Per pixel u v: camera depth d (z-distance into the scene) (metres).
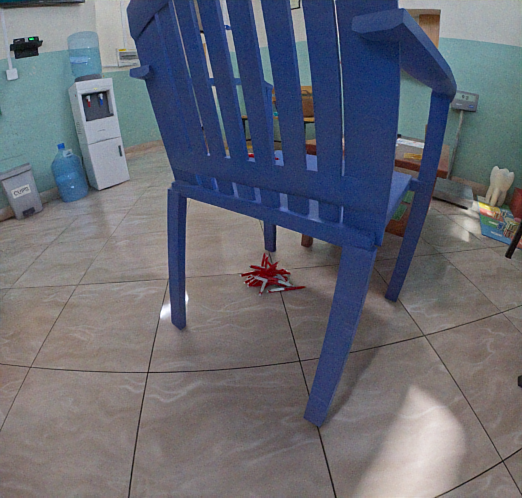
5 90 1.308
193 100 0.368
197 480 0.392
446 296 0.789
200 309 0.809
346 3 0.169
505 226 1.250
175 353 0.663
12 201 1.510
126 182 2.146
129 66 3.060
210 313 0.793
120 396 0.543
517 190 1.458
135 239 1.220
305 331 0.718
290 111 0.280
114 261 1.058
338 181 0.306
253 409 0.527
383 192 0.280
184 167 0.495
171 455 0.433
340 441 0.447
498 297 0.749
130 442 0.449
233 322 0.759
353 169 0.288
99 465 0.395
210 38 0.266
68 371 0.589
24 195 1.570
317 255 1.047
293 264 1.000
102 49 2.663
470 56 1.317
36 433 0.426
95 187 2.048
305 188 0.340
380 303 0.792
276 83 0.265
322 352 0.414
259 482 0.389
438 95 0.421
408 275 0.906
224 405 0.537
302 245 1.112
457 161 1.797
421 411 0.473
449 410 0.458
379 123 0.233
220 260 1.040
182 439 0.465
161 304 0.829
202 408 0.530
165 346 0.683
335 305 0.372
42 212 1.694
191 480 0.391
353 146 0.269
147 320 0.767
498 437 0.368
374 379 0.566
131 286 0.911
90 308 0.808
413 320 0.716
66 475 0.362
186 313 0.794
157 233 1.262
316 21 0.194
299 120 0.281
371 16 0.158
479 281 0.839
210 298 0.852
